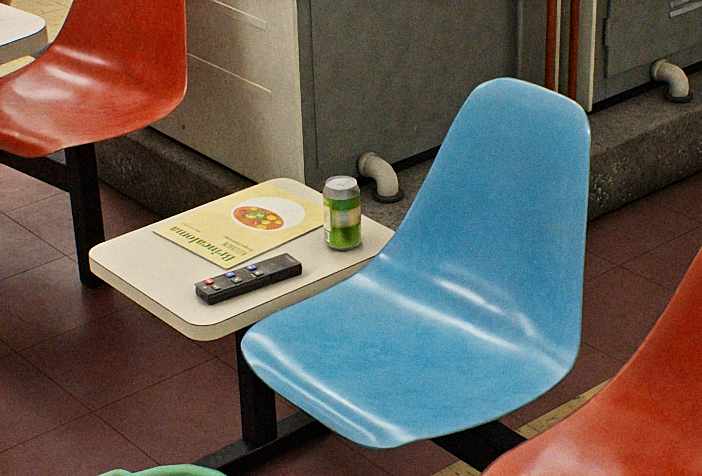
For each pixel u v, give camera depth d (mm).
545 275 2533
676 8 4026
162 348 3421
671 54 4098
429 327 2624
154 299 2696
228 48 3577
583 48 3904
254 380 2946
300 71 3414
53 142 3260
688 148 4026
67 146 3232
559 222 2493
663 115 3961
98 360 3387
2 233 3920
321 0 3379
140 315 3548
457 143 2632
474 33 3715
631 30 3941
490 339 2571
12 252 3830
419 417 2344
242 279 2702
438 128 3751
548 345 2488
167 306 2674
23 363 3385
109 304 3595
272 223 2920
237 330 2928
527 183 2552
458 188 2648
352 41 3476
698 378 2316
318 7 3380
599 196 3857
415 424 2325
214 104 3699
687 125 3990
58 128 3345
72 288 3665
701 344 2305
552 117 2501
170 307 2670
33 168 3640
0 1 3749
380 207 3562
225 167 3759
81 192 3541
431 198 2680
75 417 3199
